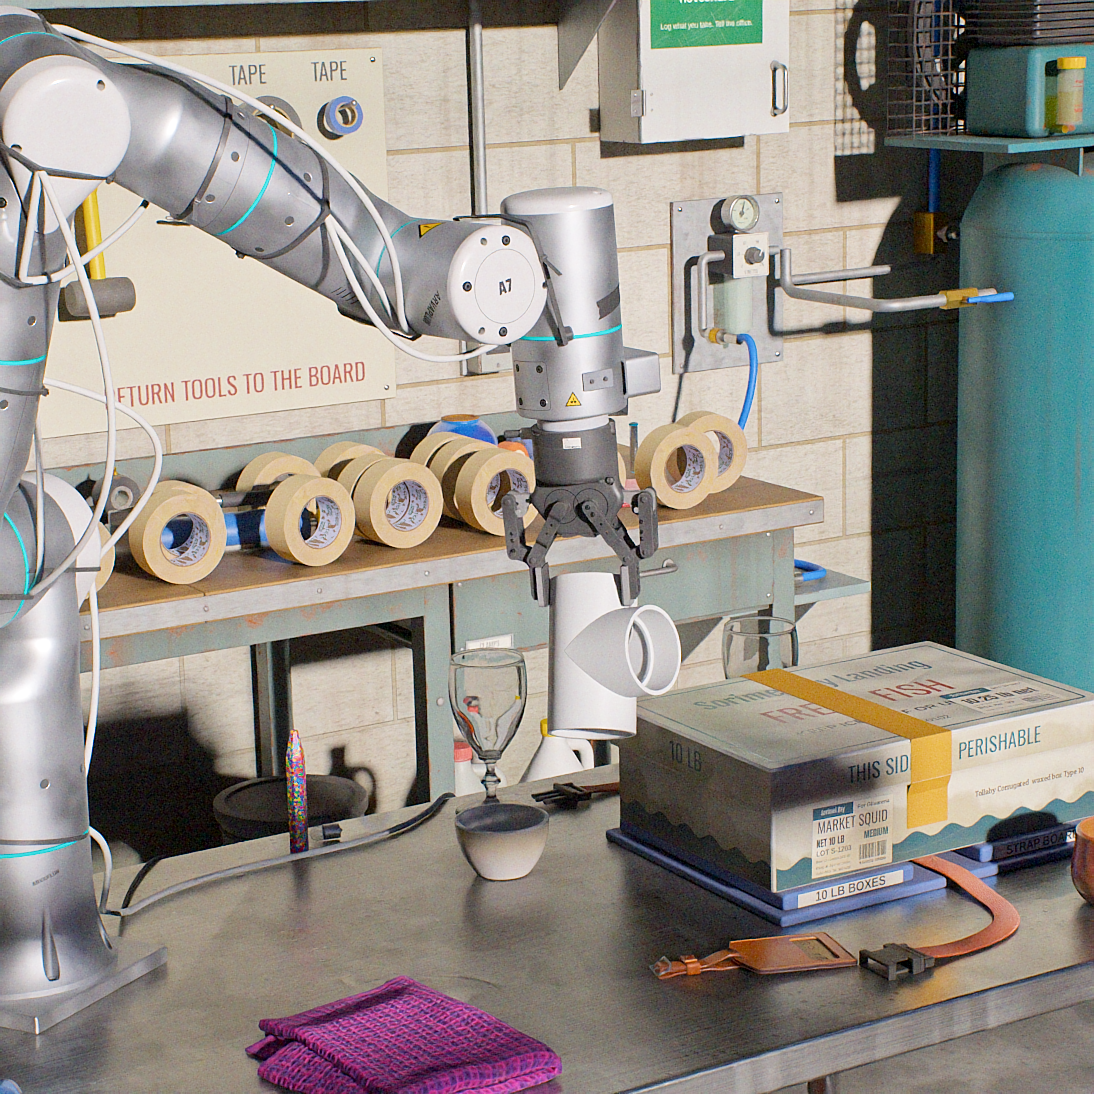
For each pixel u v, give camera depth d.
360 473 3.934
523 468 3.997
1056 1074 4.139
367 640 4.642
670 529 4.080
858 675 2.630
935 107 5.027
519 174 4.635
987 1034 4.293
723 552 4.195
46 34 2.019
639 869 2.514
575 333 2.222
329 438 4.507
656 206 4.796
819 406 5.071
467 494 3.963
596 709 2.287
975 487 4.896
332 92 4.405
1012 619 4.861
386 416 4.582
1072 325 4.682
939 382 5.215
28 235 1.977
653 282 4.822
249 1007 2.210
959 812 2.464
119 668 4.405
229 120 2.106
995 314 4.777
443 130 4.542
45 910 2.215
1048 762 2.512
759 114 4.706
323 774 4.644
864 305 4.689
